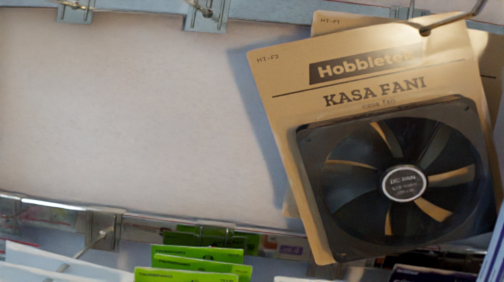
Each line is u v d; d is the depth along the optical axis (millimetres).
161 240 479
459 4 444
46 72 480
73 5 434
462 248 462
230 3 437
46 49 476
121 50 472
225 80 471
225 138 480
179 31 466
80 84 480
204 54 468
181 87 475
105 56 474
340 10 432
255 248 474
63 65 478
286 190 453
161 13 443
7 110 490
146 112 481
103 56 474
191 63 470
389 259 468
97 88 480
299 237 470
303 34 459
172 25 465
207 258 447
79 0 443
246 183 486
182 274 399
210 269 424
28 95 486
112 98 481
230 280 398
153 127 483
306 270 498
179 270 399
